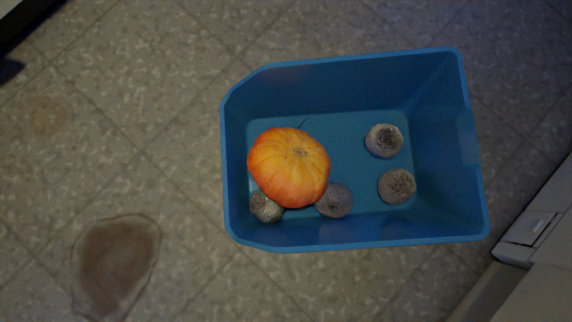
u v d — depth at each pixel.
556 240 0.527
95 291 0.644
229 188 0.572
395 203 0.640
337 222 0.600
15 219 0.663
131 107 0.702
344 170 0.682
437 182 0.587
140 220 0.665
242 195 0.633
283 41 0.728
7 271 0.648
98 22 0.731
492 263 0.655
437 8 0.744
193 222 0.666
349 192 0.622
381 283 0.651
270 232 0.561
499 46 0.731
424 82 0.593
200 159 0.686
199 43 0.725
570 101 0.713
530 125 0.704
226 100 0.588
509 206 0.677
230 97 0.589
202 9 0.738
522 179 0.686
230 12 0.737
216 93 0.708
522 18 0.742
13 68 0.712
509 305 0.490
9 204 0.668
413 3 0.745
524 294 0.483
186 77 0.713
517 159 0.692
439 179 0.579
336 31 0.733
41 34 0.725
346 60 0.506
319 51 0.725
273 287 0.648
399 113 0.702
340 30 0.733
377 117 0.700
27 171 0.678
